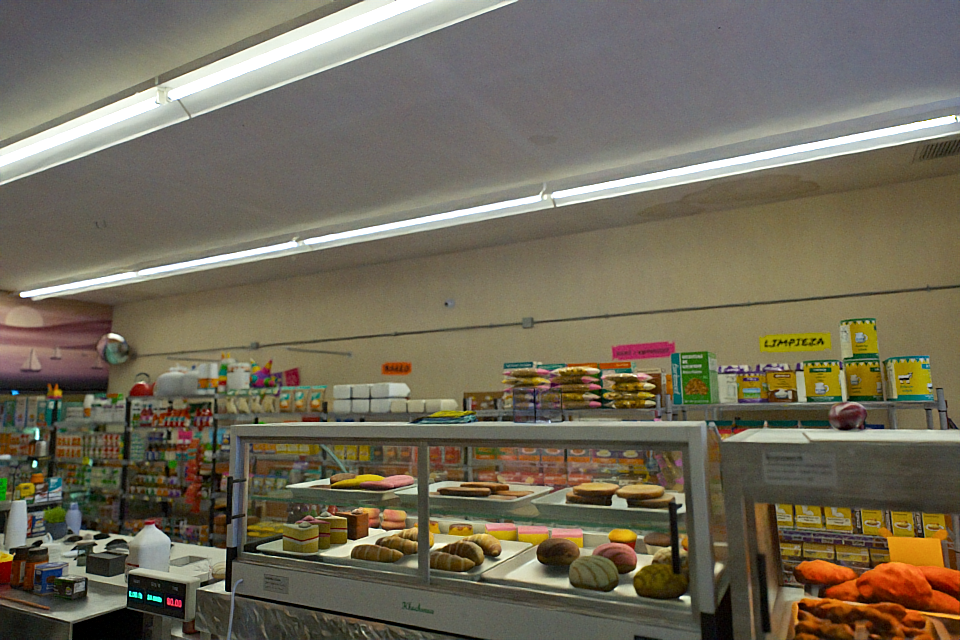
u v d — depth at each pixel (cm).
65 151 360.9
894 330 461.9
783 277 501.6
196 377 548.2
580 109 340.8
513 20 260.6
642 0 249.4
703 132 373.4
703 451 108.6
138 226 543.9
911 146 401.6
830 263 486.6
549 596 121.6
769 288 505.7
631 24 265.1
